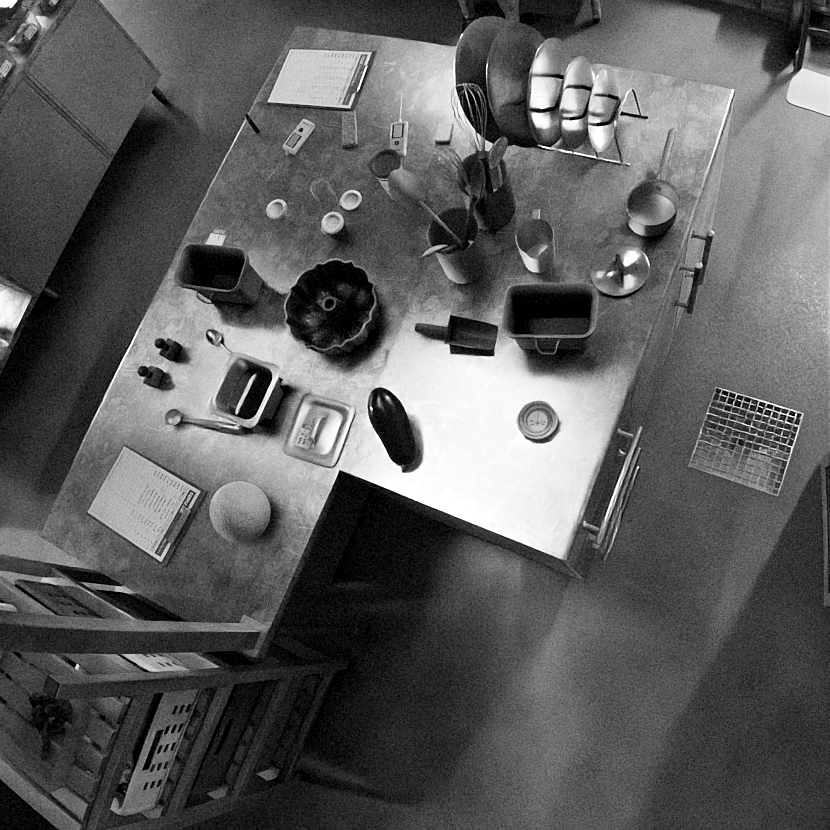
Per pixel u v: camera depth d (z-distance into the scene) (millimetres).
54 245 3195
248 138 2223
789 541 2285
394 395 1663
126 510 1953
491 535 1842
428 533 2599
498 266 1820
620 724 2264
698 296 2589
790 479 2337
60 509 2018
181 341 2071
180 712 1759
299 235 2068
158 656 1779
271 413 1900
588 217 1794
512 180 1880
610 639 2343
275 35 3508
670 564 2361
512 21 3012
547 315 1732
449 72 2095
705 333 2545
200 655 1805
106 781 1421
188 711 1748
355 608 2591
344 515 2480
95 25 2929
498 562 2506
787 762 2095
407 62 2146
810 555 2256
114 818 2592
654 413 2512
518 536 1617
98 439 2050
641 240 1741
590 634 2364
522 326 1752
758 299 2530
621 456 2045
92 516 1978
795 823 2023
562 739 2295
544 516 1614
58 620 1141
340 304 1873
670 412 2499
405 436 1659
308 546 1809
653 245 1729
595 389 1666
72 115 3028
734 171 2687
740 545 2321
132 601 2216
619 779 2217
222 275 2093
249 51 3523
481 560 2523
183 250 1983
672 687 2255
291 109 2211
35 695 1450
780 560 2277
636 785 2198
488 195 1703
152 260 3294
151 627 1366
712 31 2885
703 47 2873
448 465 1706
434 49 2135
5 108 2680
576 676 2338
